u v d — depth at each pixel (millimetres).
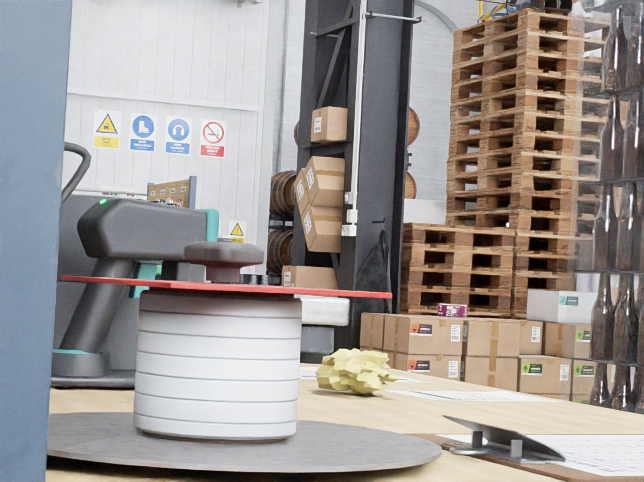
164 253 1381
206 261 893
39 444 728
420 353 8987
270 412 871
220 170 16448
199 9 16365
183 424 859
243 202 16541
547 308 9723
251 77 16582
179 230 1387
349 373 1421
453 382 1711
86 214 1397
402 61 10123
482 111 11113
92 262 1518
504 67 11352
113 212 1358
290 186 20793
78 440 841
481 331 9139
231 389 859
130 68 16078
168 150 16224
